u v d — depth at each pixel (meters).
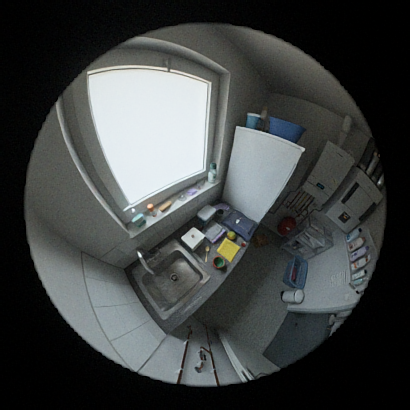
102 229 0.342
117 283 0.373
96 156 0.237
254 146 0.633
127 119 0.265
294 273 1.122
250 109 0.683
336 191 0.647
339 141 0.360
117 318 0.167
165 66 0.170
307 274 0.955
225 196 1.158
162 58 0.129
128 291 0.405
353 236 0.368
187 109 0.431
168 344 0.215
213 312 0.909
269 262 1.431
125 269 0.566
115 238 0.427
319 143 0.647
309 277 0.867
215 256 0.740
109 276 0.348
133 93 0.203
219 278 0.615
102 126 0.203
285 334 0.448
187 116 0.463
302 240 1.222
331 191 0.619
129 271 0.564
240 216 0.986
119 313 0.201
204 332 0.605
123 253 0.509
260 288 1.125
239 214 1.009
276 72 0.279
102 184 0.324
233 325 0.750
